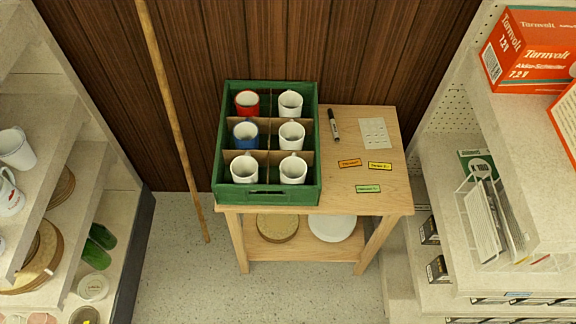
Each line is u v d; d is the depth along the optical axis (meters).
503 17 0.818
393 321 1.554
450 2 1.013
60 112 1.143
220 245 1.811
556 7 0.807
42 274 1.084
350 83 1.278
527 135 0.795
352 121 1.291
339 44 1.137
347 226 1.605
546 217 0.693
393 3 1.017
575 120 0.748
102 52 1.167
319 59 1.188
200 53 1.170
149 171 1.781
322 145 1.234
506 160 0.777
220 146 1.079
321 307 1.671
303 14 1.049
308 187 1.012
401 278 1.650
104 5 1.026
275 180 1.144
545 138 0.792
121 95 1.333
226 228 1.858
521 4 0.838
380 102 1.359
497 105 0.838
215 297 1.682
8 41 0.874
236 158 1.047
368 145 1.238
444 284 1.262
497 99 0.847
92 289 1.485
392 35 1.108
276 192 1.123
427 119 1.204
